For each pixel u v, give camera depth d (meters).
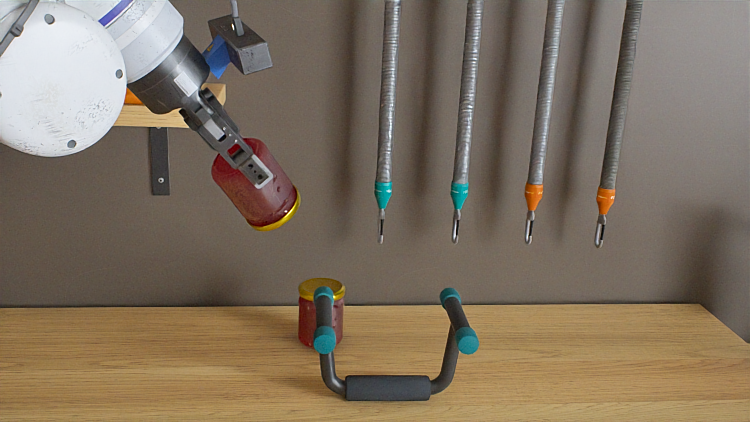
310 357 1.058
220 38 0.728
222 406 0.931
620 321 1.218
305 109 1.132
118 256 1.173
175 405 0.928
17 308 1.160
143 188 1.143
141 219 1.158
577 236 1.253
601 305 1.275
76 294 1.185
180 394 0.952
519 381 1.023
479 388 1.001
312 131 1.144
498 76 1.150
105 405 0.921
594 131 1.197
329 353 0.928
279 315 1.180
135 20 0.643
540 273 1.268
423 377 0.958
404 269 1.236
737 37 1.174
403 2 1.098
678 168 1.234
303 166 1.161
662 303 1.314
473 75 1.083
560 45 1.146
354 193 1.184
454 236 1.179
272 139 1.141
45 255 1.159
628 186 1.235
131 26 0.643
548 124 1.122
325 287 0.977
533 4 1.121
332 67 1.117
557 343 1.135
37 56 0.454
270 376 1.004
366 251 1.218
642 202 1.247
